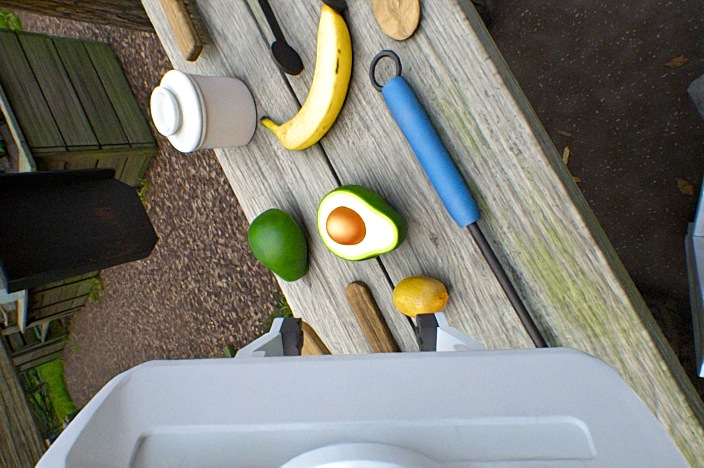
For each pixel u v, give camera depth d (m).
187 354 2.657
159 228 2.396
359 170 0.417
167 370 0.150
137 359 3.532
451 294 0.381
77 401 6.910
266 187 0.534
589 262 0.292
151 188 2.317
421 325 0.190
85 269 0.395
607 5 0.721
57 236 0.403
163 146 2.068
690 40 0.662
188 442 0.120
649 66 0.705
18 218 0.388
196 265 2.187
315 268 0.510
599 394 0.128
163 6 0.513
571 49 0.775
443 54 0.324
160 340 2.961
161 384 0.143
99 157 1.916
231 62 0.512
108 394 0.134
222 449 0.117
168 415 0.128
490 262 0.324
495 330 0.360
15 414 0.335
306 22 0.411
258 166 0.533
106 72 2.080
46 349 5.790
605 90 0.757
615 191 0.790
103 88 2.034
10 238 0.377
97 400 0.132
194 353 2.566
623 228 0.797
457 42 0.314
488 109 0.311
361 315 0.458
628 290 0.292
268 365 0.150
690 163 0.703
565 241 0.300
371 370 0.145
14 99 1.731
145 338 3.203
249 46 0.480
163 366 0.153
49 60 1.904
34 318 3.921
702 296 0.410
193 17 0.541
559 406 0.124
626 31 0.713
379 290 0.444
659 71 0.698
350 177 0.428
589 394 0.128
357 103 0.395
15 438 0.329
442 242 0.372
